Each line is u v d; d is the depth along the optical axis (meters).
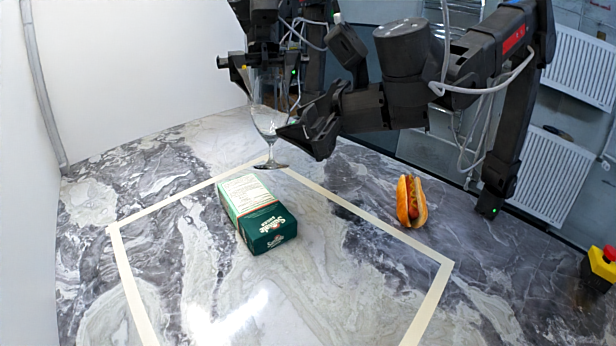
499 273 0.355
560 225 1.258
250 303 0.327
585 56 0.859
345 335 0.291
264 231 0.395
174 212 0.480
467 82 0.239
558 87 1.066
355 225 0.470
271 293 0.343
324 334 0.293
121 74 0.674
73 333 0.236
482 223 0.469
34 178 0.346
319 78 0.721
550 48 0.265
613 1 0.622
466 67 0.237
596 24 0.774
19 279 0.185
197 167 0.636
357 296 0.341
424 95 0.232
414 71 0.220
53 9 0.426
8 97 0.268
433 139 2.021
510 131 0.377
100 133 0.684
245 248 0.414
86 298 0.288
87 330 0.247
